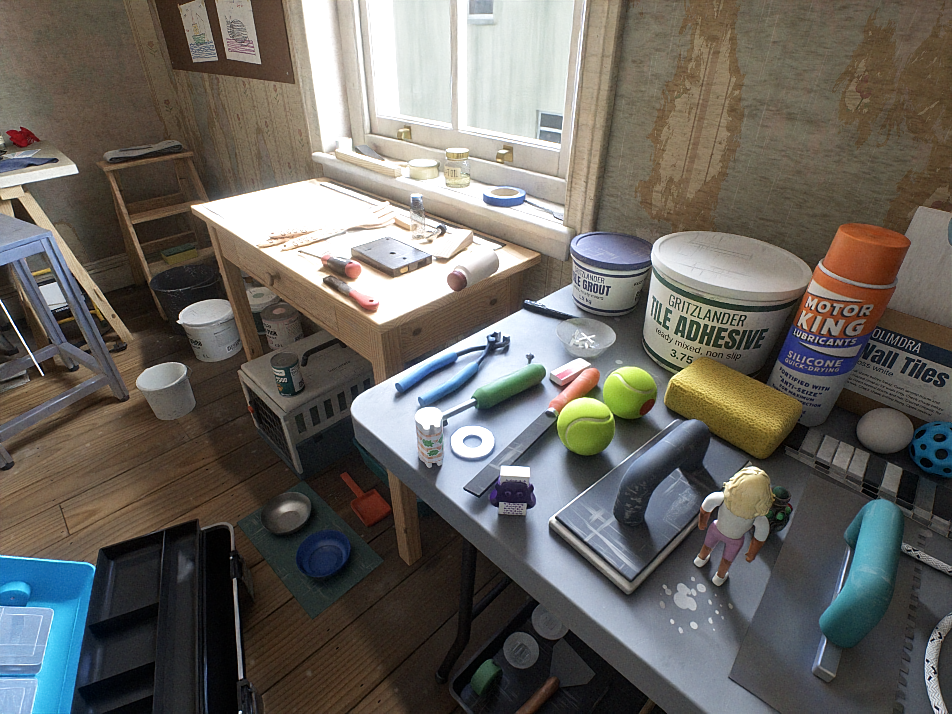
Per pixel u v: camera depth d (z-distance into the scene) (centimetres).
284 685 105.5
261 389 148.2
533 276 117.0
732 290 59.9
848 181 66.3
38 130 213.6
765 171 73.3
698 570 45.7
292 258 105.5
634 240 87.0
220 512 143.6
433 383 69.5
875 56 58.8
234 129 206.3
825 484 54.1
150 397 169.8
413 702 103.2
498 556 49.8
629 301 84.0
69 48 209.3
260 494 149.4
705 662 38.9
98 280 254.2
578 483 54.6
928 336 55.0
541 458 57.7
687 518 48.6
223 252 139.5
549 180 115.0
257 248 110.5
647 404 59.7
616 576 44.1
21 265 174.4
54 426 173.0
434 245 111.6
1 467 153.2
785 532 49.1
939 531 48.5
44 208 227.0
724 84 72.4
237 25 168.2
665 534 47.1
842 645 37.9
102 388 191.6
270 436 169.2
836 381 57.8
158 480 153.2
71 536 135.4
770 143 71.3
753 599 43.3
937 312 58.5
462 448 58.5
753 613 42.2
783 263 67.0
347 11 140.6
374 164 139.1
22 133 200.5
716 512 51.3
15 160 172.7
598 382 69.8
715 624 41.5
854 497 52.6
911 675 37.5
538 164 118.1
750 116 71.7
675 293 65.7
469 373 69.3
